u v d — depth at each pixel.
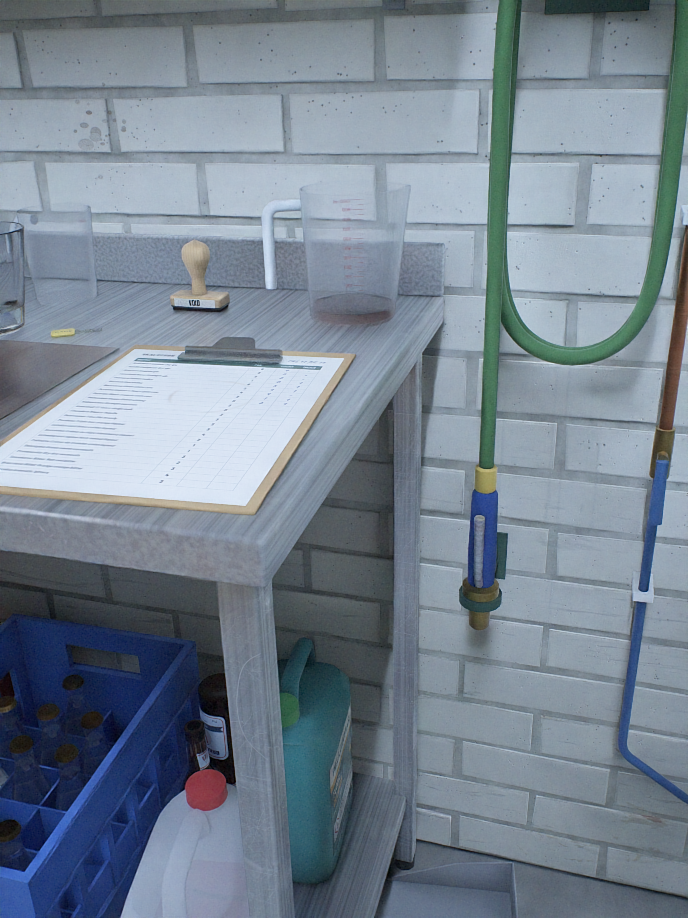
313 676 1.203
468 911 1.314
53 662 1.356
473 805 1.369
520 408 1.083
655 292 0.897
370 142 1.005
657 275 0.888
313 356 0.835
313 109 1.009
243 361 0.819
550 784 1.308
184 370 0.807
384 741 1.366
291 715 1.085
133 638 1.290
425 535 1.196
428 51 0.948
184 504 0.569
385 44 0.958
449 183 0.998
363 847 1.237
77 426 0.692
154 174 1.096
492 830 1.381
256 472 0.607
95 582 1.406
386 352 0.850
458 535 1.182
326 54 0.979
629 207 0.956
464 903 1.326
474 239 1.020
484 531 1.028
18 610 1.480
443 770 1.355
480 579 1.035
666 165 0.845
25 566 1.437
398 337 0.892
